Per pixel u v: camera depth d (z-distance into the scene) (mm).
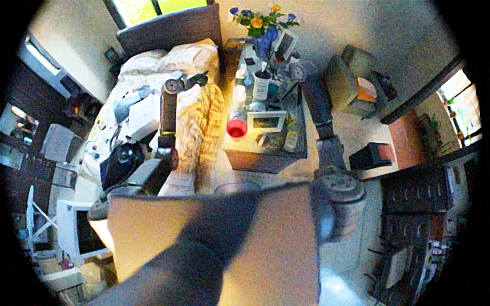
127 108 1165
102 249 626
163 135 456
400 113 1228
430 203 428
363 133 1557
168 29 1286
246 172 1441
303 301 74
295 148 717
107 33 1193
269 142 681
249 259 101
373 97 1186
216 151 1536
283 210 118
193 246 92
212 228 114
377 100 1209
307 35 1329
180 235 110
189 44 1411
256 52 1062
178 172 1039
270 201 122
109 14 901
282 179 1396
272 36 695
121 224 111
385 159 905
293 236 107
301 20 633
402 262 455
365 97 1203
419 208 549
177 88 473
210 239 109
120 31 1182
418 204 580
